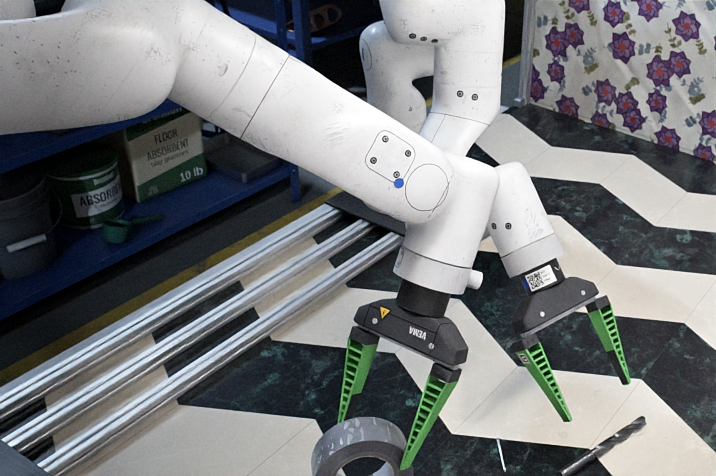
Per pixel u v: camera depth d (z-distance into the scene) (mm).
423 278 827
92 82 587
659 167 1716
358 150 707
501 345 1202
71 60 576
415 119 1366
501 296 1301
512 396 1116
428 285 828
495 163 1670
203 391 1076
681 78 1718
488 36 1010
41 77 576
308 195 3008
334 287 1273
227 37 679
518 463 1019
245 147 2950
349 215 1462
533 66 1889
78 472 953
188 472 966
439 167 751
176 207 2611
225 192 2710
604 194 1601
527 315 1015
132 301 2427
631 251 1440
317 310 1234
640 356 1208
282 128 702
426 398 848
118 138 2526
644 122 1805
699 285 1371
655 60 1730
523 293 1312
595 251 1431
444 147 1009
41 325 2309
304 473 979
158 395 1036
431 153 747
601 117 1854
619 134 1833
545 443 1050
